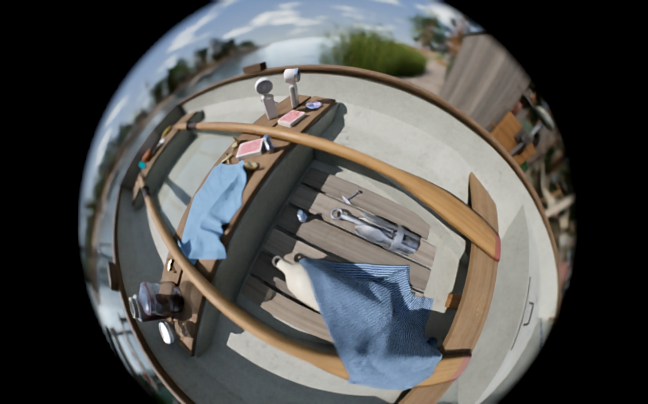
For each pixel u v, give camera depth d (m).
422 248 0.484
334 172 0.606
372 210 0.528
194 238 0.312
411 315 0.397
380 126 0.544
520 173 0.192
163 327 0.141
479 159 0.359
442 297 0.425
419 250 0.481
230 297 0.397
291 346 0.218
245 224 0.370
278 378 0.276
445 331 0.364
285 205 0.557
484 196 0.377
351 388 0.265
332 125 0.596
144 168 0.450
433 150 0.487
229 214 0.336
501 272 0.306
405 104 0.421
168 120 0.552
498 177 0.315
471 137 0.334
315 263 0.393
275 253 0.477
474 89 0.403
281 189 0.488
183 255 0.272
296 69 0.316
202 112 0.692
